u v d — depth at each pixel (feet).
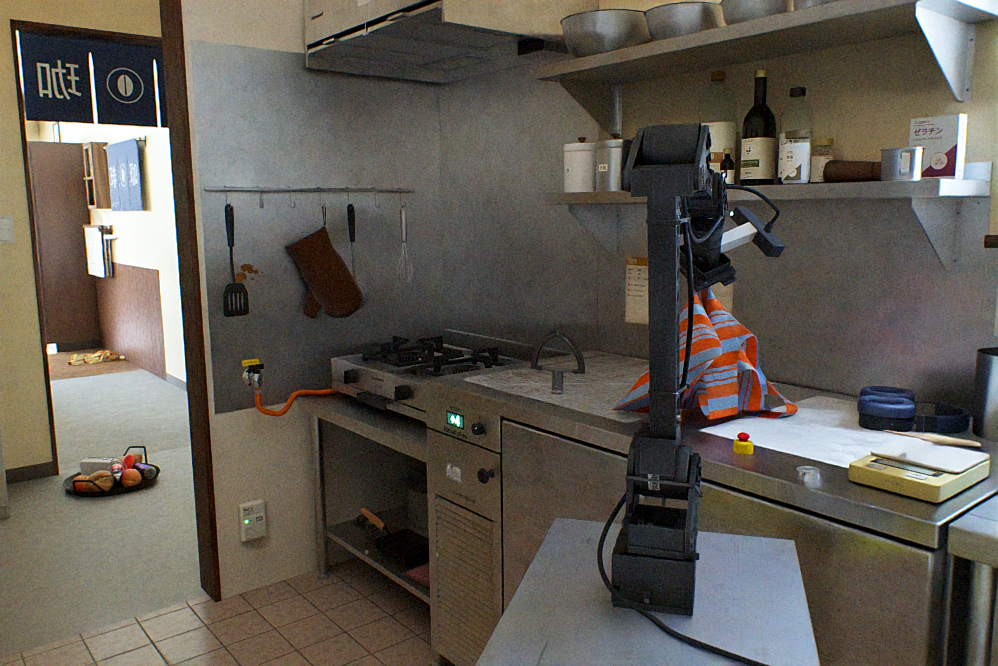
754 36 5.125
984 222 4.894
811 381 5.907
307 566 8.792
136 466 12.024
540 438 5.296
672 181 2.856
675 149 3.033
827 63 5.572
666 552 3.074
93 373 20.067
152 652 7.226
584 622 3.031
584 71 6.344
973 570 3.368
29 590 8.453
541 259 8.109
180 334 17.805
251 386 8.155
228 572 8.221
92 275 23.624
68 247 23.143
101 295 23.323
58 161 22.747
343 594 8.284
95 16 11.883
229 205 7.604
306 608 7.999
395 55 8.174
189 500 11.063
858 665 3.681
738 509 4.114
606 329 7.495
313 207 8.373
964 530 3.288
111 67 12.619
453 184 9.161
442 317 9.576
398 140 8.932
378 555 7.915
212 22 7.532
